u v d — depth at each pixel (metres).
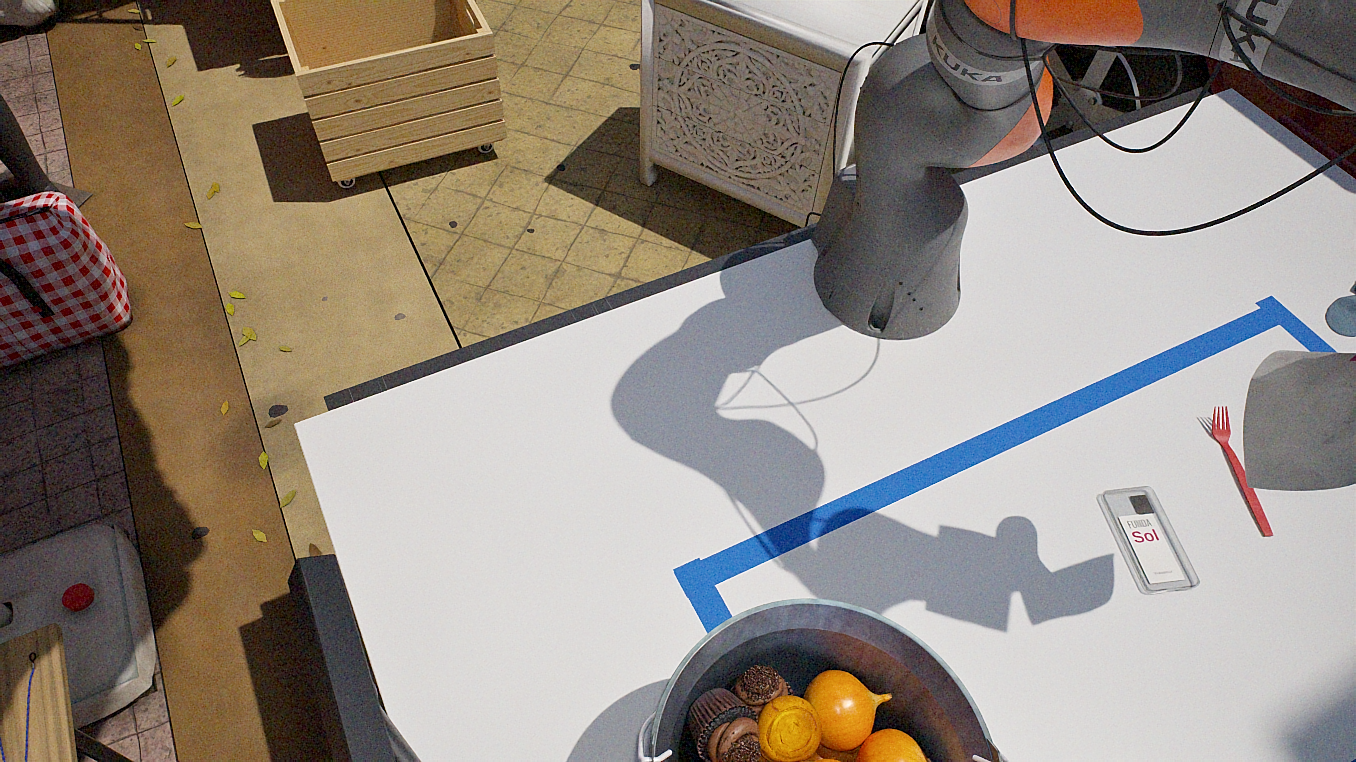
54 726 1.126
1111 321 1.484
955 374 1.409
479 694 1.097
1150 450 1.338
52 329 2.241
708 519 1.246
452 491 1.258
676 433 1.327
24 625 1.753
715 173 2.574
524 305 2.471
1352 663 1.158
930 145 1.185
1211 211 1.648
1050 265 1.554
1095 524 1.263
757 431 1.334
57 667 1.169
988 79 1.001
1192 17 0.718
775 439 1.327
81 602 1.788
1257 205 0.702
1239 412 1.385
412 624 1.145
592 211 2.694
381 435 1.307
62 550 1.882
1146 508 1.278
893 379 1.399
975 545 1.237
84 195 2.651
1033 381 1.406
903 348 1.435
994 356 1.432
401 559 1.196
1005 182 1.675
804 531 1.241
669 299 1.478
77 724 1.754
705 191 2.762
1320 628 1.184
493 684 1.105
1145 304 1.508
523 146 2.854
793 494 1.274
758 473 1.292
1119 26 0.751
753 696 0.933
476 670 1.114
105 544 1.910
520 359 1.396
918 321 1.426
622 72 3.095
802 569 1.208
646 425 1.333
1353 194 1.689
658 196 2.741
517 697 1.097
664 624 1.157
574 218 2.674
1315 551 1.250
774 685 0.938
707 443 1.319
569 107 2.975
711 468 1.294
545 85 3.039
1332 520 1.280
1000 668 1.138
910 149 1.202
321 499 1.244
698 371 1.395
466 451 1.297
